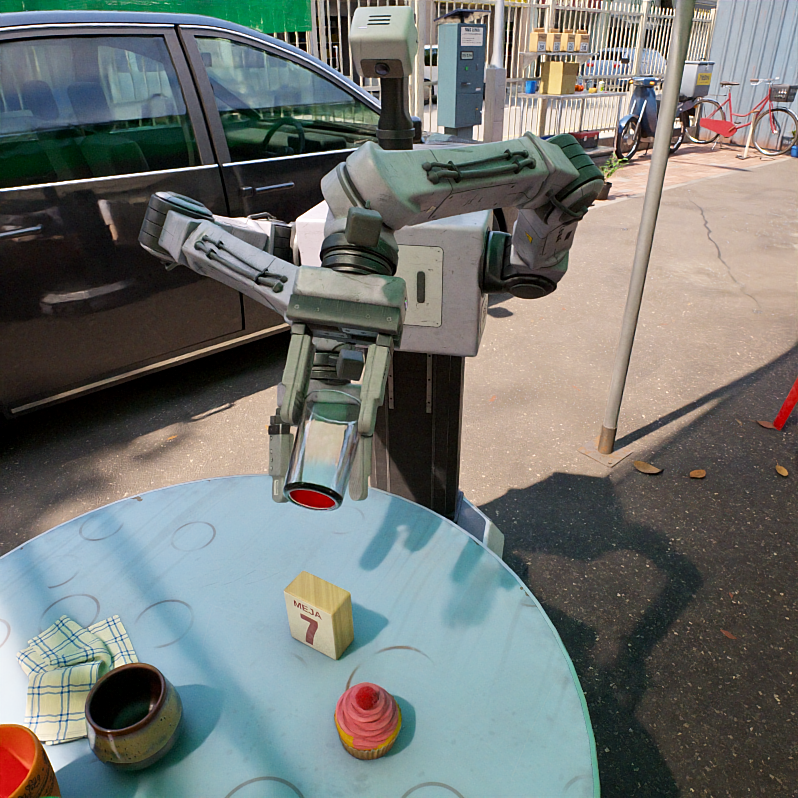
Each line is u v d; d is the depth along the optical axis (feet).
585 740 1.896
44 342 6.742
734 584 5.554
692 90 26.260
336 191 1.718
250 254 2.414
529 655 2.176
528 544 6.066
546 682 2.080
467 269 3.385
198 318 7.931
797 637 5.021
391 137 3.261
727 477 6.948
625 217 17.512
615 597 5.459
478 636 2.252
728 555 5.877
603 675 4.771
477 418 8.111
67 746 1.880
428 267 3.425
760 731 4.318
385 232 1.764
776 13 27.397
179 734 1.858
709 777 4.047
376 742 1.795
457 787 1.778
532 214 2.773
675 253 14.467
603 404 8.391
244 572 2.539
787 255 14.383
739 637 5.044
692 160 26.672
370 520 2.815
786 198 19.978
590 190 2.425
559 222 2.573
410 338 3.682
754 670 4.763
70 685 1.972
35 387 6.920
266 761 1.850
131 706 1.967
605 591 5.522
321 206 3.703
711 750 4.212
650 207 5.849
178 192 7.153
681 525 6.265
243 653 2.194
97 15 6.551
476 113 20.129
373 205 1.703
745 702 4.525
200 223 2.577
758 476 6.953
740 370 9.236
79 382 7.292
